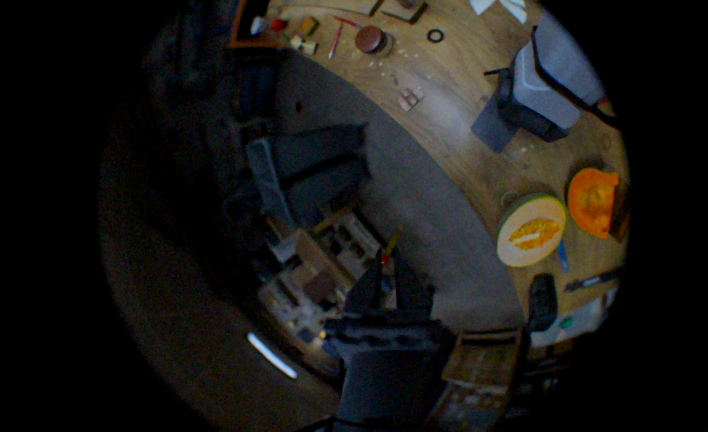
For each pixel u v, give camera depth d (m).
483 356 0.941
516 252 0.180
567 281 0.125
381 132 1.160
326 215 2.358
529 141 0.149
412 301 0.089
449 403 0.750
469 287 1.266
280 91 1.669
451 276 1.368
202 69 0.741
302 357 2.485
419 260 1.562
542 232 0.143
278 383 1.024
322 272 1.239
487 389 0.477
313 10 0.209
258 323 2.487
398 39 0.191
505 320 1.051
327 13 0.206
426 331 0.070
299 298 3.147
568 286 0.119
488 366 0.755
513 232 0.173
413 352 0.072
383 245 1.827
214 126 1.596
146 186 0.695
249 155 0.910
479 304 1.253
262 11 0.562
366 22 0.192
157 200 0.968
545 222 0.137
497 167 0.212
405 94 0.252
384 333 0.073
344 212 1.486
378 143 1.228
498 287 1.025
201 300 1.128
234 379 0.507
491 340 1.169
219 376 0.385
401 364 0.062
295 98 1.559
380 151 1.255
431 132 0.266
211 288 1.667
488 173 0.228
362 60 0.259
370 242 1.608
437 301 1.690
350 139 1.099
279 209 1.090
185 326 0.510
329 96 1.268
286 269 3.536
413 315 0.080
